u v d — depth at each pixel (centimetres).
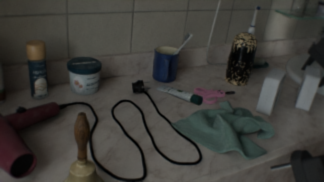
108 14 90.8
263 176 71.9
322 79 90.5
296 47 139.9
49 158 62.4
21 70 83.6
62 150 65.0
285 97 99.4
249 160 68.7
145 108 83.9
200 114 78.0
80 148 51.1
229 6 112.1
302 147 75.4
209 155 68.9
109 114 79.4
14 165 53.4
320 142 79.2
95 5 87.6
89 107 81.1
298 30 138.3
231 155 69.7
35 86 80.2
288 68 118.1
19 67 82.9
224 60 120.6
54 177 57.9
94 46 93.2
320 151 81.8
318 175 58.6
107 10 90.1
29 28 81.6
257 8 102.5
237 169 65.6
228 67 102.8
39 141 66.8
